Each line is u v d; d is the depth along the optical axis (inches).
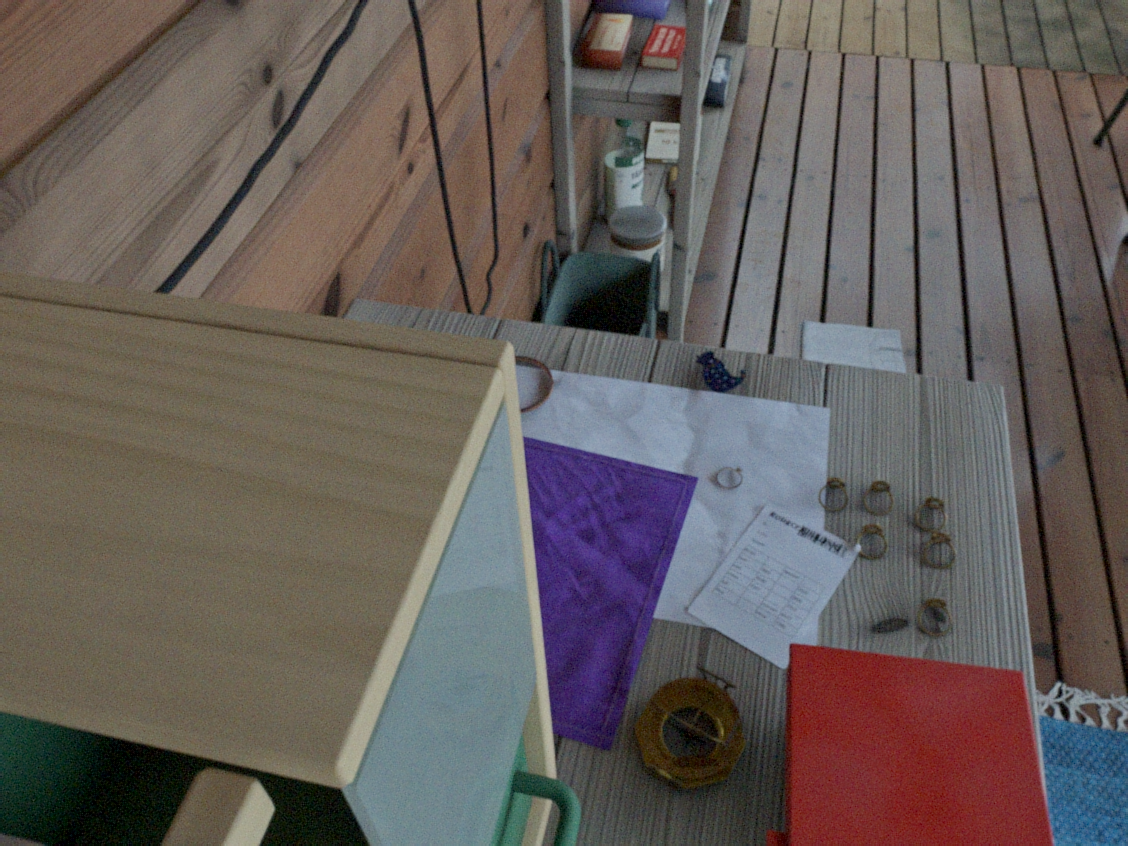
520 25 52.94
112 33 21.10
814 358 75.11
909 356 75.79
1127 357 75.12
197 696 8.49
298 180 31.07
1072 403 71.82
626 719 22.33
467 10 43.17
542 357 30.85
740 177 93.62
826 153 96.19
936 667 20.30
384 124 36.09
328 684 8.54
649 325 62.69
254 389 11.13
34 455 10.51
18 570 9.46
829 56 110.18
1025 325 77.90
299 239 30.89
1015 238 85.86
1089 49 109.84
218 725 8.30
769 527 25.97
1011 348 76.09
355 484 10.12
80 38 20.18
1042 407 71.62
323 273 32.93
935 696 19.85
